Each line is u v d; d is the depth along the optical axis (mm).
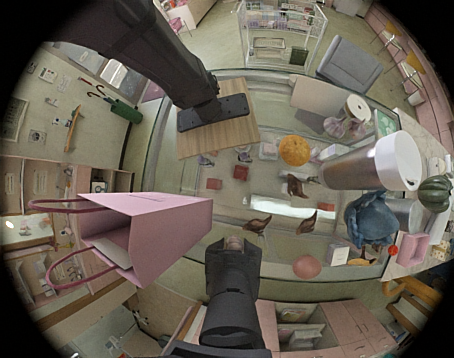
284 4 385
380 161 82
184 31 1437
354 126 201
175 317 1395
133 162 1502
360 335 346
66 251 682
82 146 877
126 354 852
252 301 104
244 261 172
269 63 1143
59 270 523
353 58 297
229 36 1251
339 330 500
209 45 1314
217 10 1324
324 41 942
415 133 154
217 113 270
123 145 1493
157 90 1456
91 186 910
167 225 139
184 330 799
